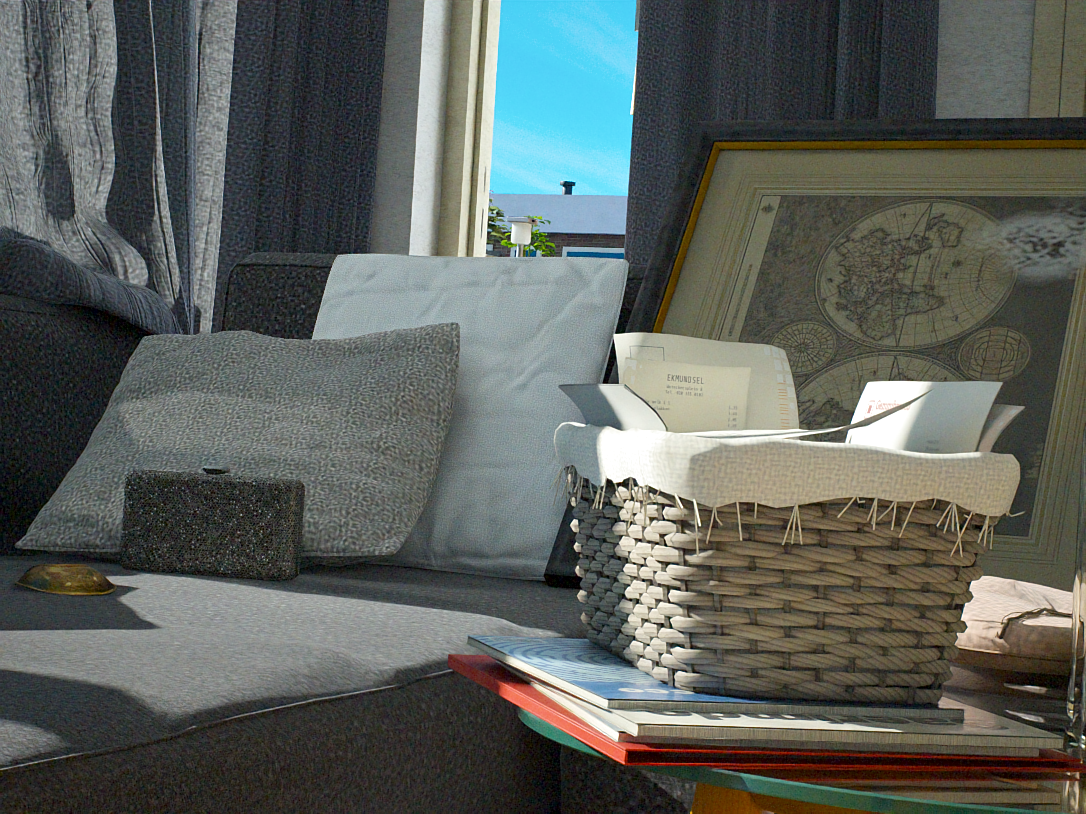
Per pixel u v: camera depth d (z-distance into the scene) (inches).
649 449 39.76
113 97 116.43
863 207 99.32
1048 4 135.93
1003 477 40.21
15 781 45.48
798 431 46.80
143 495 81.89
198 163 134.10
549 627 76.07
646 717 37.83
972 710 42.23
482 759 66.30
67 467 103.16
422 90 155.02
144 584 76.05
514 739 68.71
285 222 141.31
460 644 68.81
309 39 143.38
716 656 40.03
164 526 81.71
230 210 136.49
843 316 95.38
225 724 53.42
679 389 50.18
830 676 40.38
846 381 92.92
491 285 100.79
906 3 134.33
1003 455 40.38
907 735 38.43
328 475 88.10
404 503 88.28
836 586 40.36
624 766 66.80
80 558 93.53
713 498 39.08
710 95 143.15
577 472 46.63
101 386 106.42
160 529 81.72
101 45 115.26
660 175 142.56
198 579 79.66
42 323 102.84
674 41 142.91
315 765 56.29
